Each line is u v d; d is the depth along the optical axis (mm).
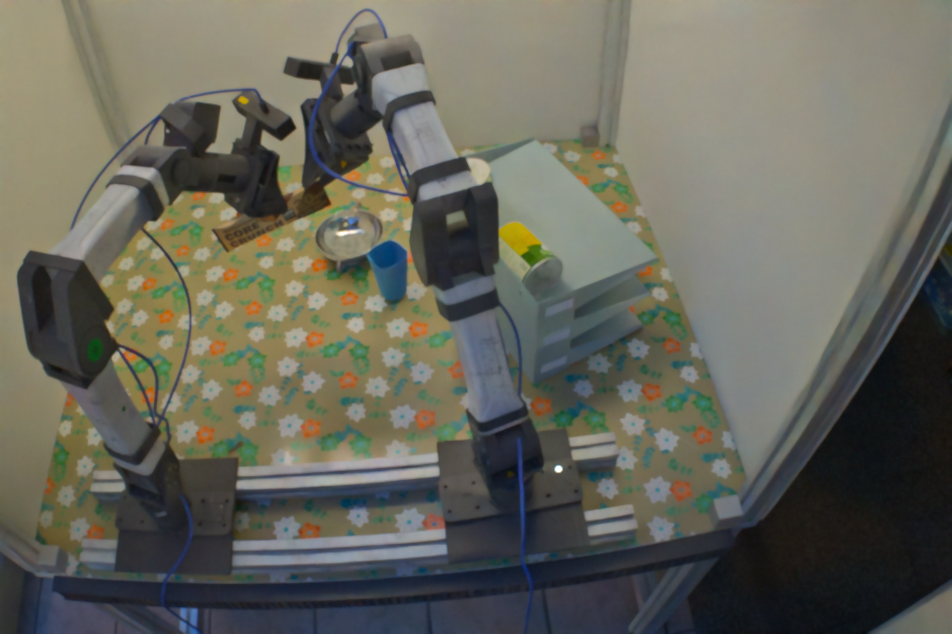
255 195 925
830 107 672
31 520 900
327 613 1635
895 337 2233
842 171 668
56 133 1121
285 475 975
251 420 1081
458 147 1586
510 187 1230
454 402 1107
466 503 924
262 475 969
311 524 955
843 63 629
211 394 1115
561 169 1237
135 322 1228
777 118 800
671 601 1267
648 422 1073
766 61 802
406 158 778
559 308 1014
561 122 1566
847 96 634
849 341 626
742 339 987
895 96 550
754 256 921
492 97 1495
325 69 917
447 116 1518
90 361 641
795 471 822
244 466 1021
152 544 871
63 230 1148
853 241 664
